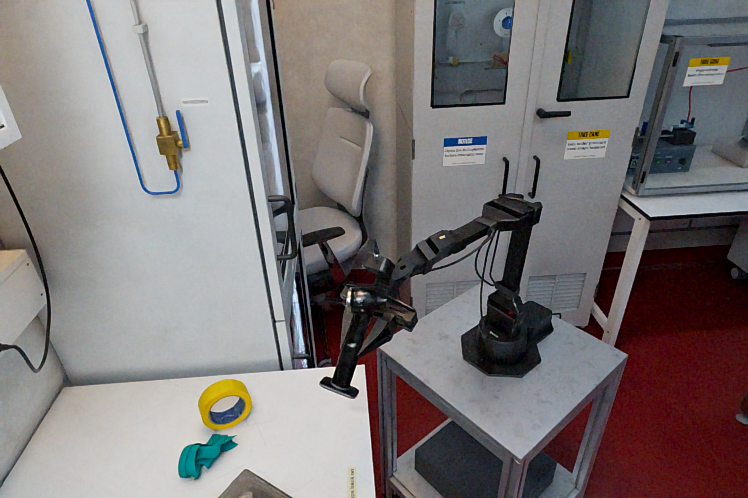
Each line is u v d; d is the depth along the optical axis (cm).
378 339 85.7
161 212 101.1
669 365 221.0
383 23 214.6
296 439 104.7
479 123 184.3
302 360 200.5
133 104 89.8
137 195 98.9
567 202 204.5
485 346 127.0
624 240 282.8
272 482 96.2
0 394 99.5
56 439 106.7
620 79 196.1
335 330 249.4
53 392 116.8
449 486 149.2
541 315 136.2
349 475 96.9
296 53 218.3
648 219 188.2
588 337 135.7
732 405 200.7
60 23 82.2
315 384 118.1
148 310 113.5
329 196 234.8
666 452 182.9
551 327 138.5
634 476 175.0
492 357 126.3
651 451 183.5
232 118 92.4
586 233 213.0
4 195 96.8
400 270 91.5
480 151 190.0
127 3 81.4
